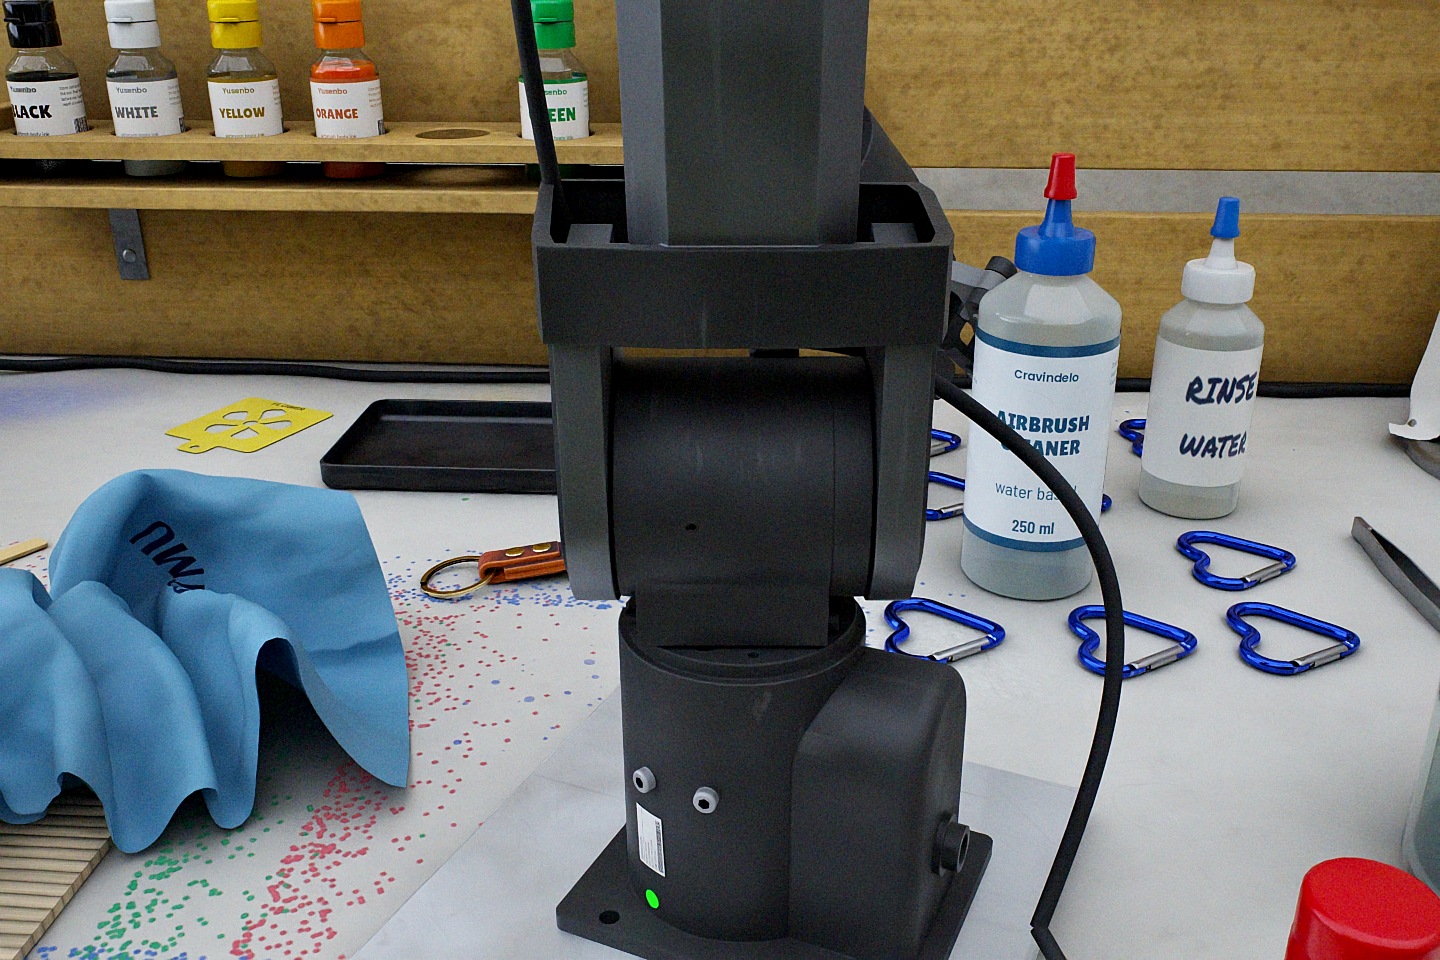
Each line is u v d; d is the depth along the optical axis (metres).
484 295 0.808
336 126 0.719
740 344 0.279
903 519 0.300
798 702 0.321
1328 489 0.648
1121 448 0.698
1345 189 0.943
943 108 0.741
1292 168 0.737
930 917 0.348
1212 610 0.539
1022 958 0.348
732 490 0.301
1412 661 0.502
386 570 0.576
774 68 0.251
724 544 0.305
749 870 0.338
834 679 0.326
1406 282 0.755
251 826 0.417
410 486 0.651
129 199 0.724
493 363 0.825
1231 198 0.579
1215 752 0.449
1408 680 0.489
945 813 0.343
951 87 0.737
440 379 0.799
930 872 0.339
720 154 0.260
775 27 0.246
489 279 0.804
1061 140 0.742
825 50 0.249
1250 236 0.753
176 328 0.836
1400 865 0.396
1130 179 0.955
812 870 0.336
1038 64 0.728
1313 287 0.761
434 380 0.799
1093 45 0.721
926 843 0.328
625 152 0.269
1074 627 0.519
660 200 0.268
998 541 0.540
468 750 0.453
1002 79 0.733
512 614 0.540
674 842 0.341
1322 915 0.244
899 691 0.323
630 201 0.275
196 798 0.430
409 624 0.533
